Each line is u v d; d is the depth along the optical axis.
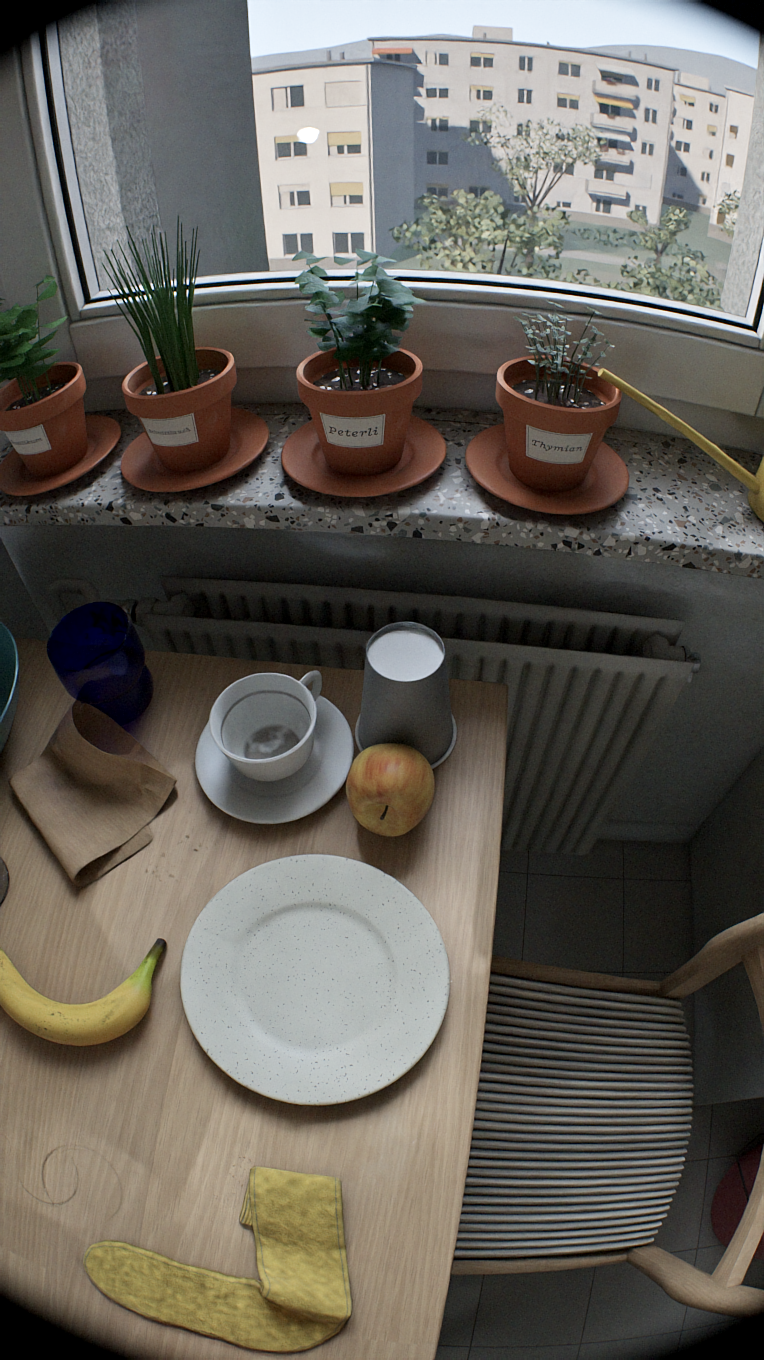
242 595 0.785
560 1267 0.498
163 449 0.550
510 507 0.540
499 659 0.716
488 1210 0.550
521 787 0.929
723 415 0.589
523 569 0.777
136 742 0.575
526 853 1.288
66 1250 0.295
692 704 0.934
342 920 0.482
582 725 0.792
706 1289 0.310
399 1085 0.406
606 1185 0.558
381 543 0.775
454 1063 0.416
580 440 0.490
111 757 0.529
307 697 0.539
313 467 0.562
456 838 0.530
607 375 0.472
